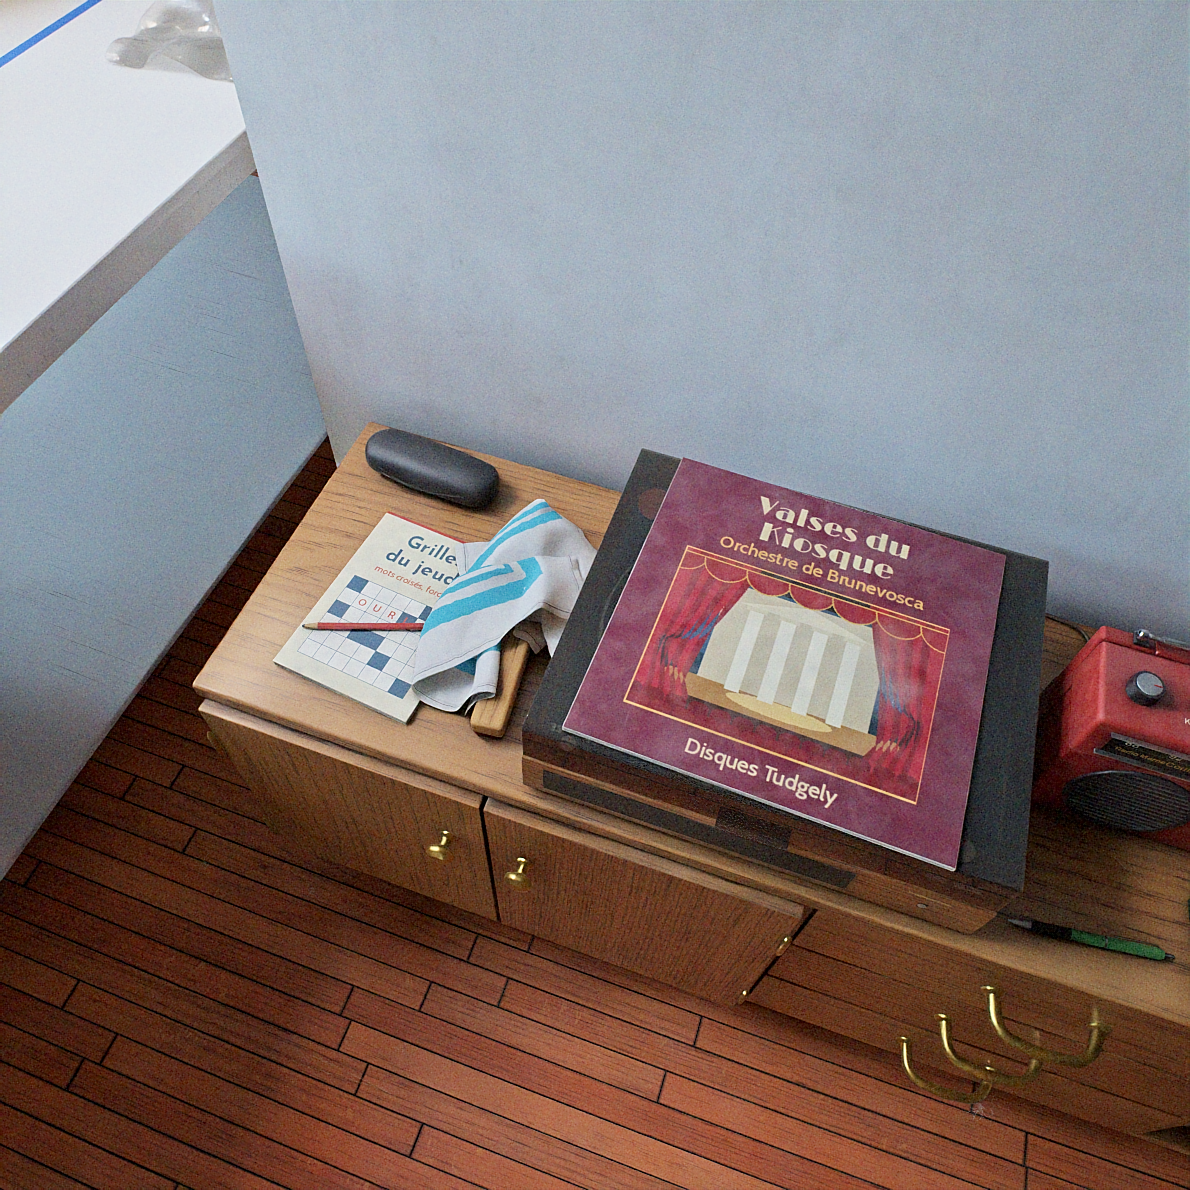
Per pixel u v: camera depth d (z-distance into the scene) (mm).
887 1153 1176
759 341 865
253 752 963
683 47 682
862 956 890
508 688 881
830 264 780
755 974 992
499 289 919
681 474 908
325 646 926
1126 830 840
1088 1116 1065
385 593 964
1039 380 800
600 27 690
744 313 847
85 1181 1126
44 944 1282
